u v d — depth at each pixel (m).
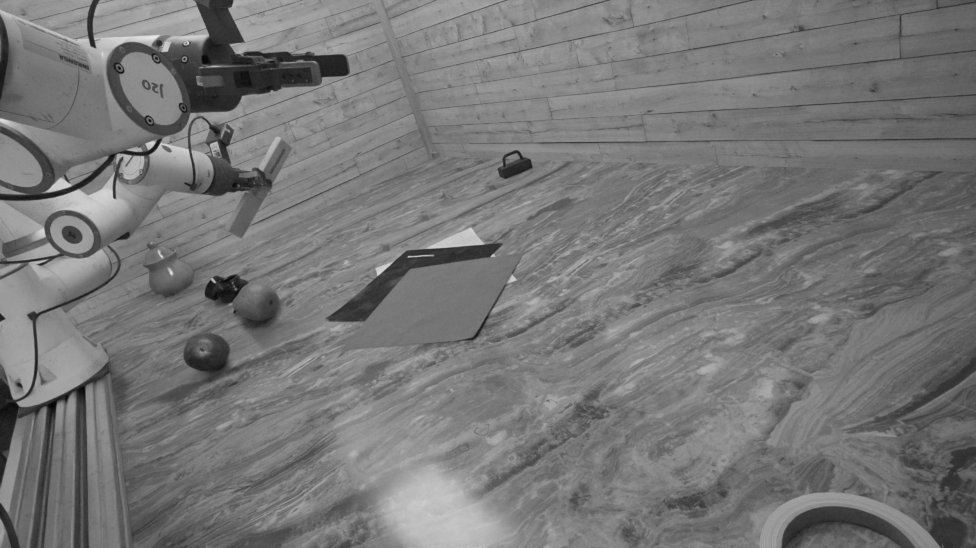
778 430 0.506
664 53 1.073
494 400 0.669
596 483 0.516
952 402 0.478
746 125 1.012
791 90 0.923
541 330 0.772
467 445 0.615
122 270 1.538
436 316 0.902
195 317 1.263
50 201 0.901
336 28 1.724
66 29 1.388
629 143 1.246
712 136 1.076
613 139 1.277
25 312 0.974
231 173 1.133
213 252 1.651
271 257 1.497
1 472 2.039
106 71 0.477
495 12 1.385
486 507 0.532
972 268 0.616
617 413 0.587
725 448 0.507
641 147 1.225
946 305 0.579
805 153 0.954
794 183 0.925
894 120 0.831
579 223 1.056
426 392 0.727
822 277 0.682
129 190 0.994
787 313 0.644
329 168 1.788
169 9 1.491
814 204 0.844
